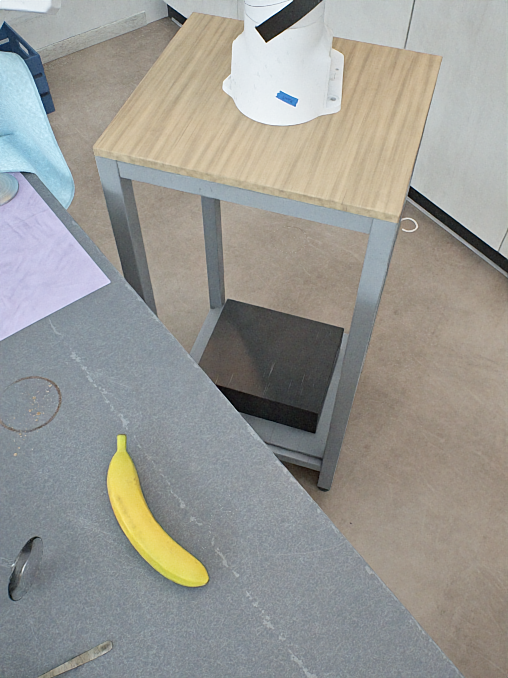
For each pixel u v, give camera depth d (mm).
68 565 617
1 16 825
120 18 2801
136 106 977
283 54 876
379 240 892
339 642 580
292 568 618
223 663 569
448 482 1637
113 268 838
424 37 1742
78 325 784
